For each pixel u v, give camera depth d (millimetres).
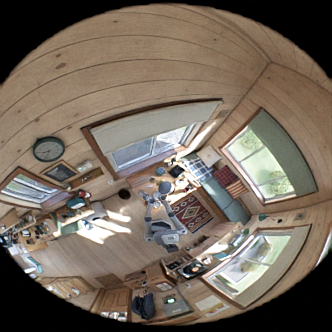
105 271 1349
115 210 2194
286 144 1059
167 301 514
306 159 847
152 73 469
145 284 1009
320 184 659
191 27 168
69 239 1552
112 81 405
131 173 1682
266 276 358
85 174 1018
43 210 900
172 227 2031
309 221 617
